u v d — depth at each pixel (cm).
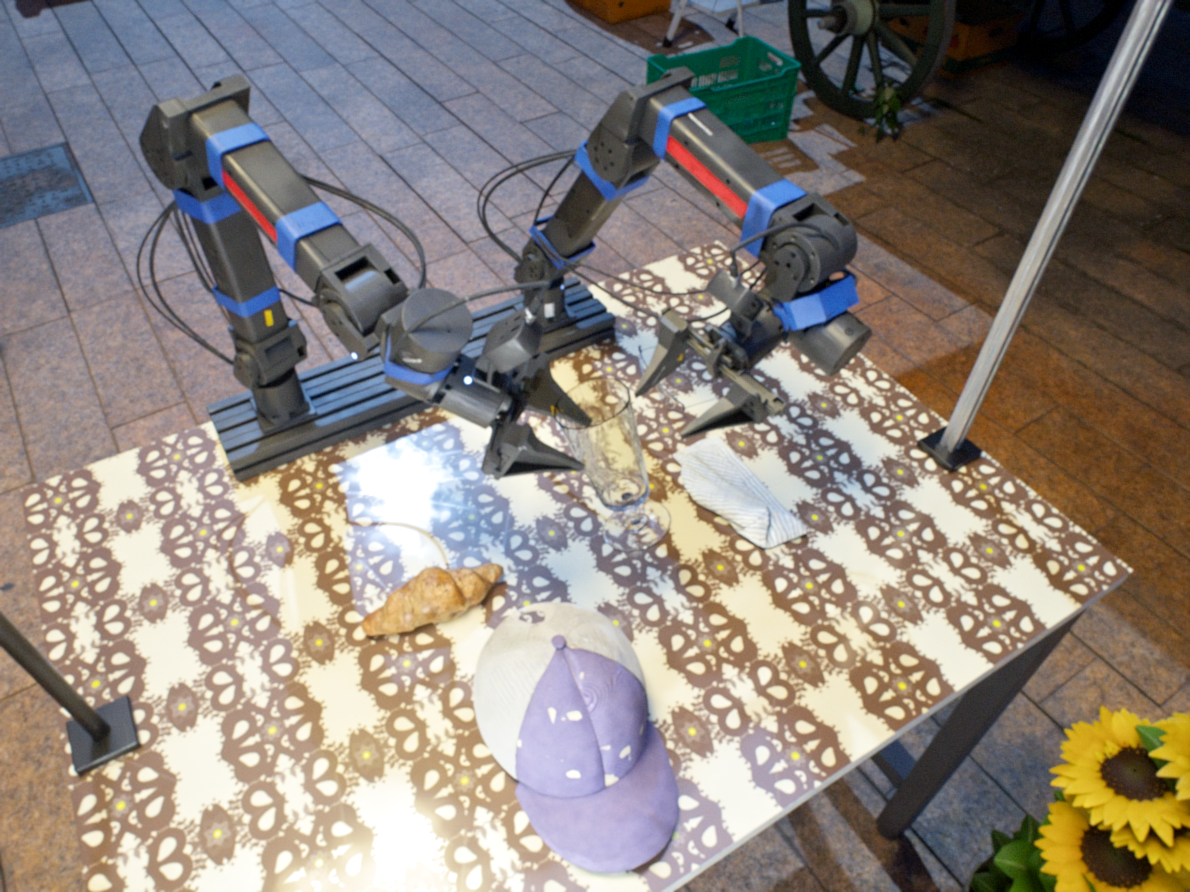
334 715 85.3
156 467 108.7
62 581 96.5
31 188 333.3
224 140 74.6
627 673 77.8
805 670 88.7
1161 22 70.7
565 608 81.5
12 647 69.3
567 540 100.6
